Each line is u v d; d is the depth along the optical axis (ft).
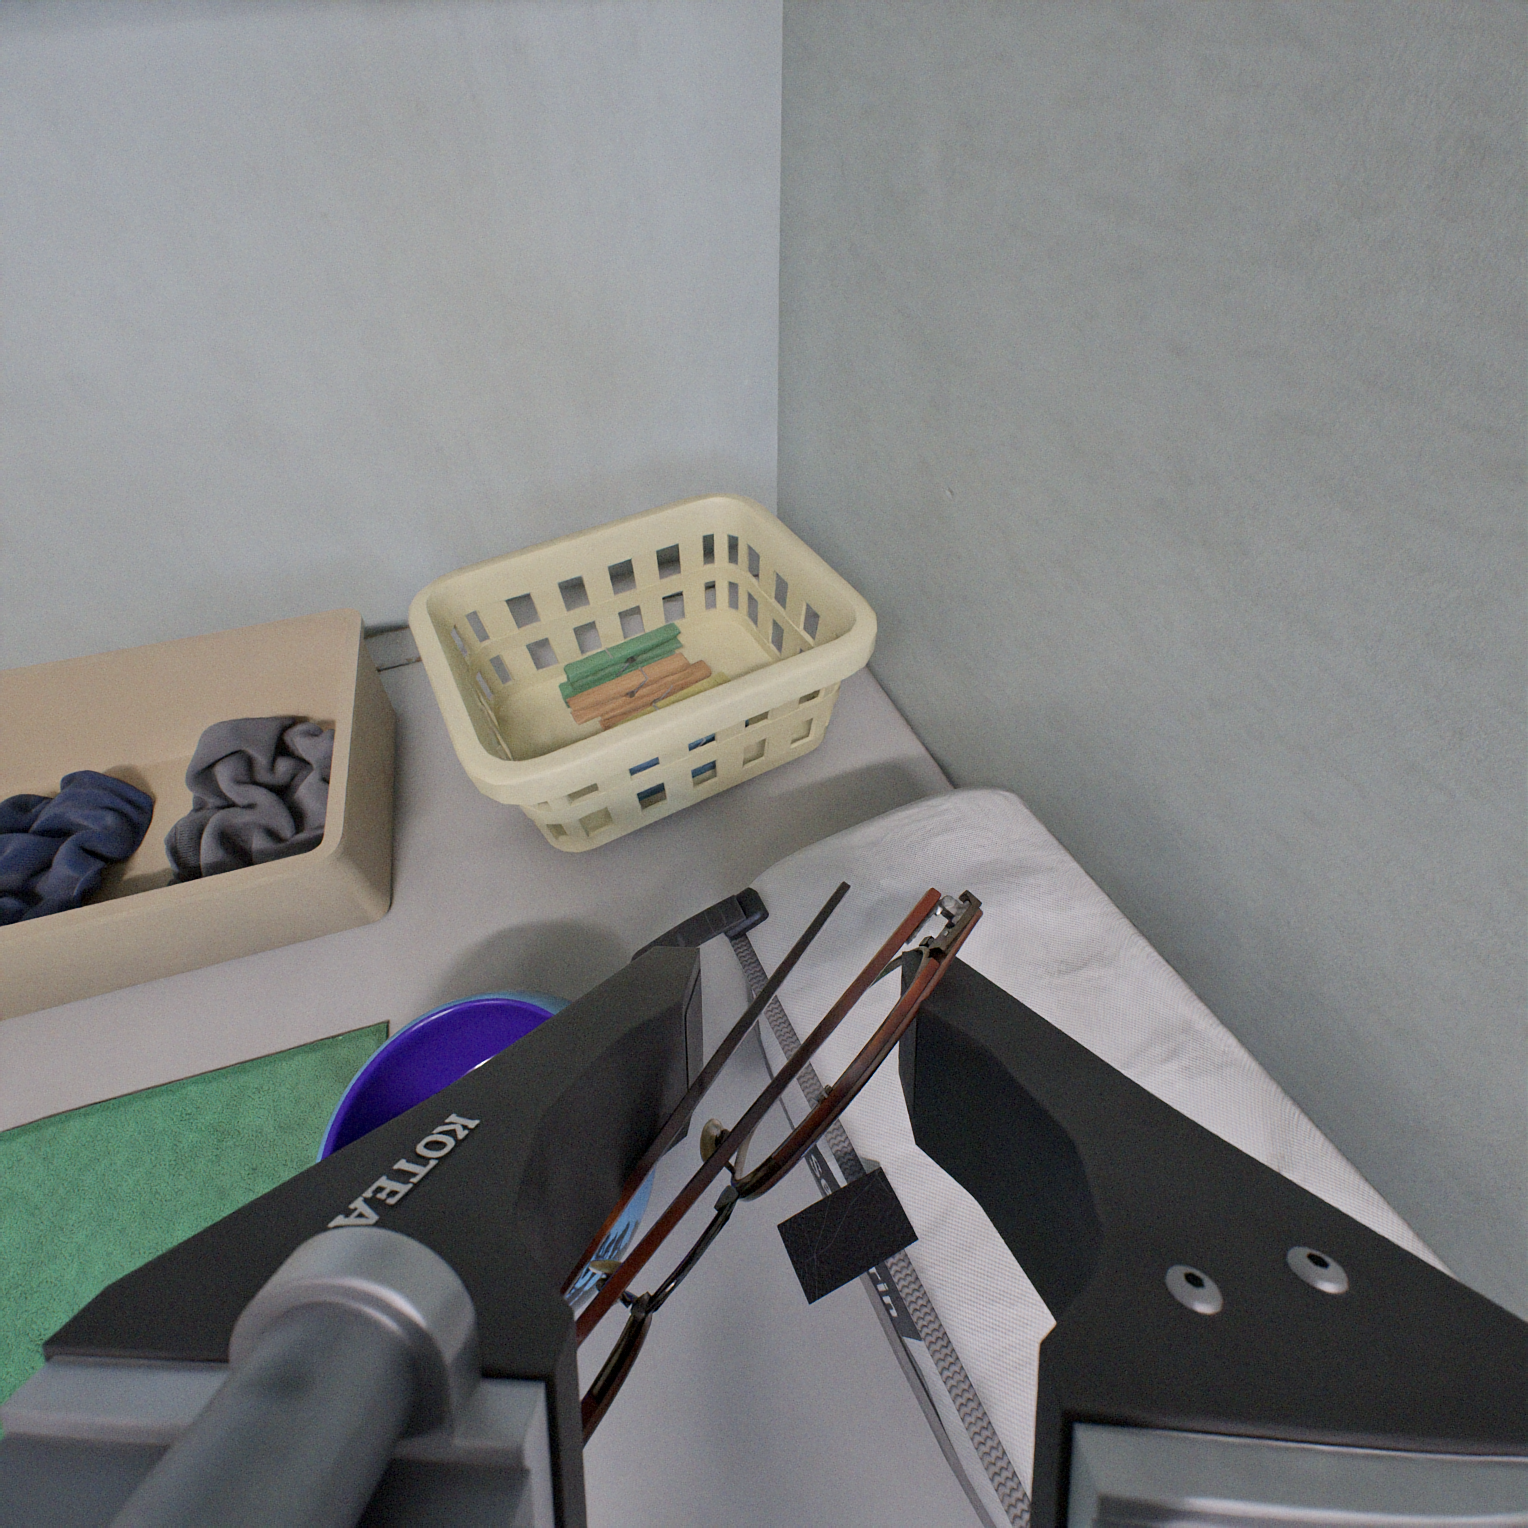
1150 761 0.765
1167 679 0.709
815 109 0.999
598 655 1.282
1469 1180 0.578
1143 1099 0.267
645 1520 0.653
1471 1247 0.594
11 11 0.777
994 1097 0.301
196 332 1.033
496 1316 0.182
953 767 1.201
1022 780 1.013
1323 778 0.586
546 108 0.991
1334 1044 0.654
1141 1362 0.169
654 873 1.101
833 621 1.109
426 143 0.973
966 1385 0.512
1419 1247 0.546
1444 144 0.412
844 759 1.240
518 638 1.249
